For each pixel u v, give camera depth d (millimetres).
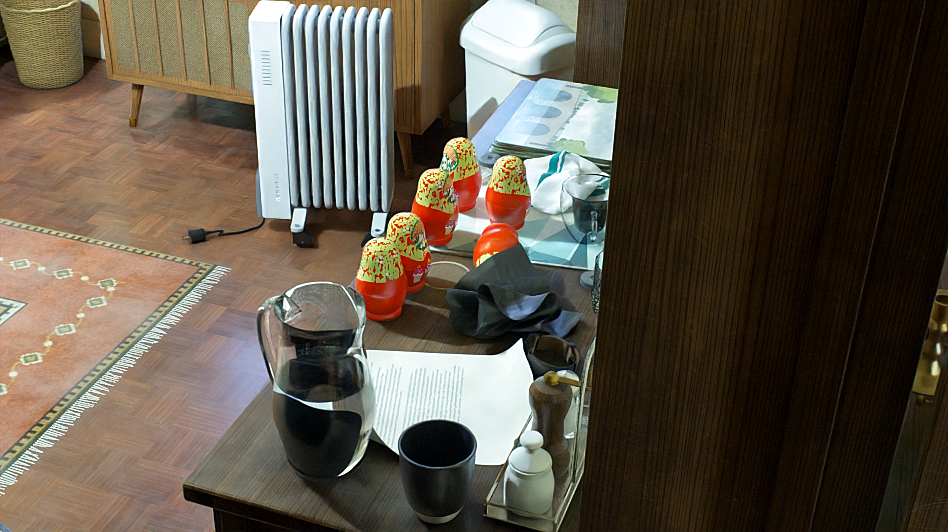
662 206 867
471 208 1975
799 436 906
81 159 3840
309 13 3170
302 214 3426
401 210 3623
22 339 3022
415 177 3799
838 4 760
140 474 2631
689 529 998
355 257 3395
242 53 3741
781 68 791
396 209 3627
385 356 1643
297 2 3591
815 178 819
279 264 3354
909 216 810
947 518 855
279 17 3154
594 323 1723
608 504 1013
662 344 922
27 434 2723
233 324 3109
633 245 889
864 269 826
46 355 2969
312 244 3414
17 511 2527
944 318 1671
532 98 2284
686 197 857
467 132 4075
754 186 836
